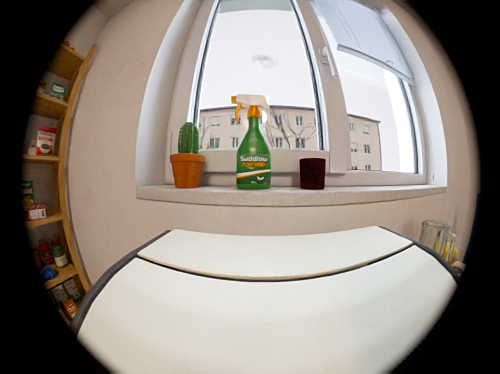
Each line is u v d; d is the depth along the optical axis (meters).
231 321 0.059
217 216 0.250
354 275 0.082
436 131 0.220
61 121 0.271
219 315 0.062
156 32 0.255
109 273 0.064
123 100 0.265
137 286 0.067
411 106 0.319
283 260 0.119
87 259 0.314
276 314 0.063
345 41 0.297
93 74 0.289
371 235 0.139
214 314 0.062
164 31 0.252
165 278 0.085
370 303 0.051
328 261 0.108
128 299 0.054
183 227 0.256
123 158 0.266
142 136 0.279
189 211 0.254
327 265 0.102
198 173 0.294
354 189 0.255
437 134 0.217
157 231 0.262
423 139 0.302
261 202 0.244
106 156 0.273
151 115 0.302
